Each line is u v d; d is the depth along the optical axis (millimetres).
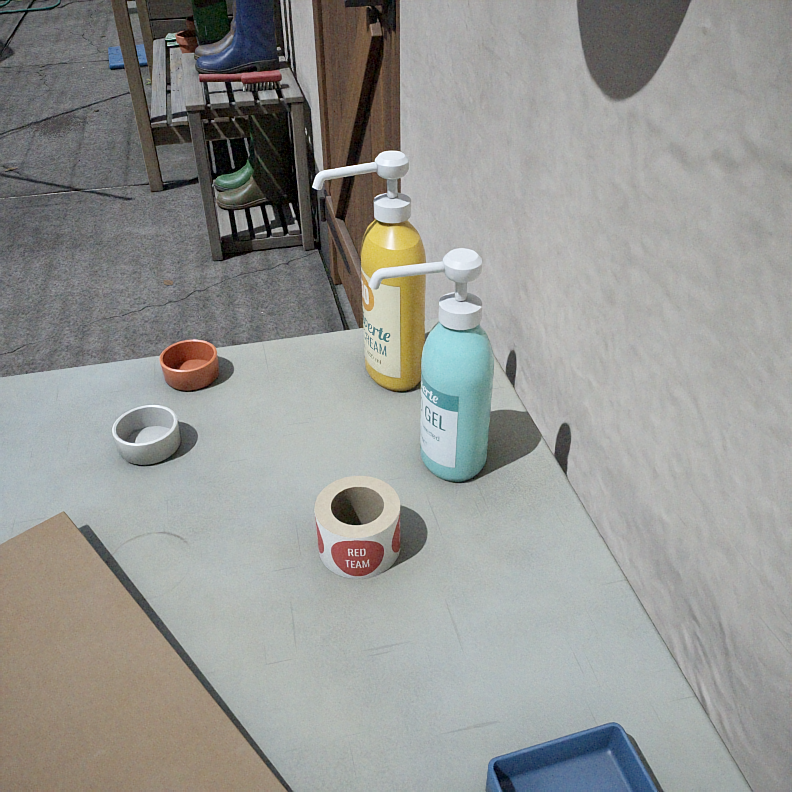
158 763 463
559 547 607
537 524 626
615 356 640
